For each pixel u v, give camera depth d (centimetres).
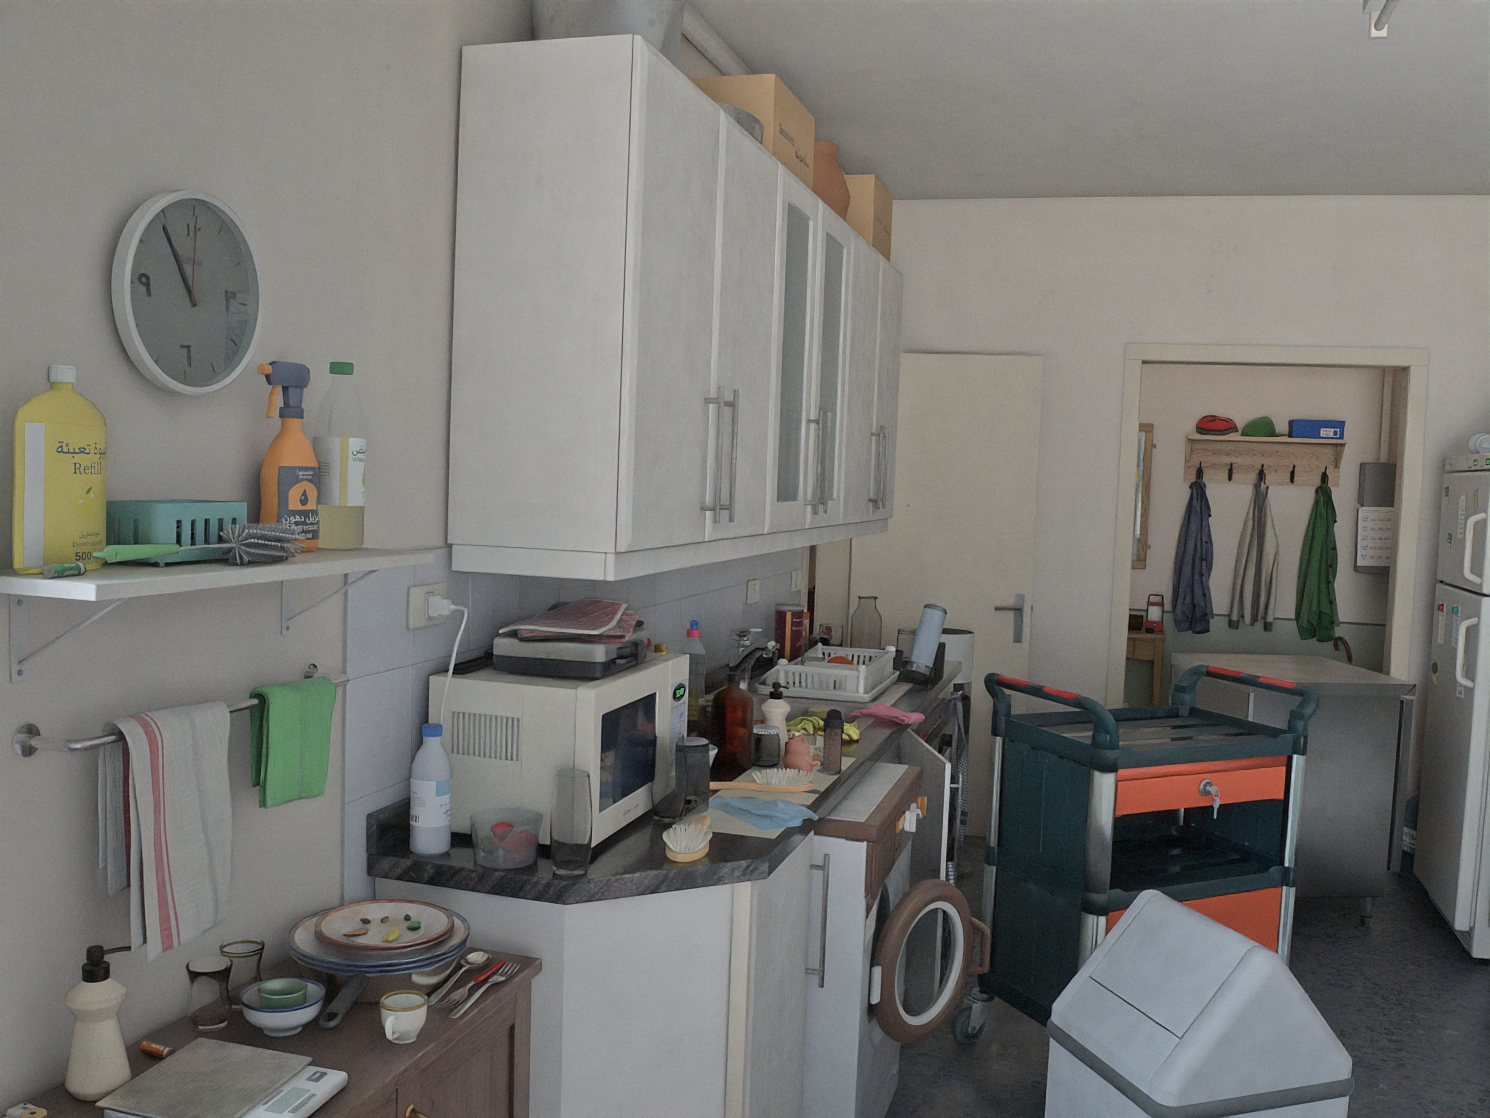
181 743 158.2
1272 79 383.9
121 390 158.0
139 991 165.9
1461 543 449.9
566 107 225.1
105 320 154.8
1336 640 653.6
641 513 232.3
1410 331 524.1
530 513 230.9
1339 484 667.0
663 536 243.9
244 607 183.3
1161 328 552.0
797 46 375.4
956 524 561.9
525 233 228.4
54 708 150.3
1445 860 444.3
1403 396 533.1
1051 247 563.2
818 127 463.8
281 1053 156.5
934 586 565.1
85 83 149.0
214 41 169.8
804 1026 268.3
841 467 388.5
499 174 229.3
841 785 278.5
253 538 158.8
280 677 192.1
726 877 218.9
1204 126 438.8
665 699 250.5
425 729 215.1
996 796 351.5
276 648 190.8
